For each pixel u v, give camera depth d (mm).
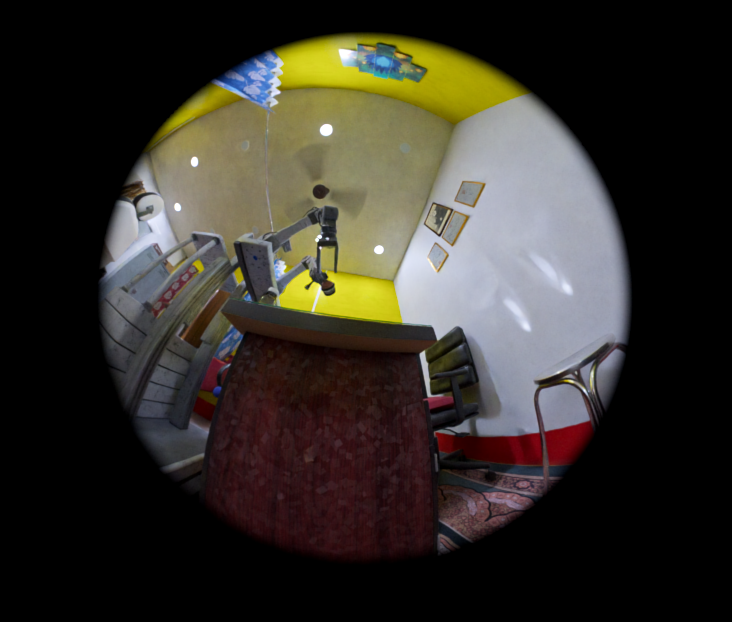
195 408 541
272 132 781
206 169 797
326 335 308
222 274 453
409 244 2146
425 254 1618
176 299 241
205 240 441
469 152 680
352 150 1129
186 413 182
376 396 292
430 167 1232
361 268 2567
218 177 984
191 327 836
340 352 358
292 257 2330
